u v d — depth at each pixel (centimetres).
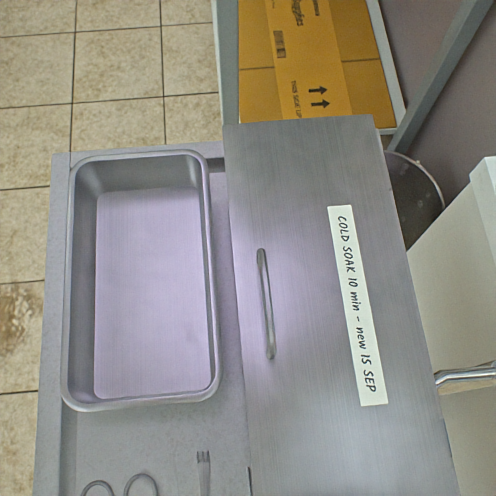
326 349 34.5
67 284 39.6
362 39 148.3
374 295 36.0
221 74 104.7
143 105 164.7
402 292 36.1
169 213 47.2
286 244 37.4
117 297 44.1
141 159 44.1
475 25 98.0
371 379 33.7
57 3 181.2
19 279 142.7
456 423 65.5
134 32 176.2
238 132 41.1
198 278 44.8
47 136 160.3
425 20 129.3
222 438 40.1
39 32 176.2
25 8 180.3
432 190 117.5
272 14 151.9
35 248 146.1
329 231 37.8
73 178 43.1
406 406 33.2
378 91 141.4
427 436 32.6
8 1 181.5
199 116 163.1
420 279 73.7
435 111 127.9
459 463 65.6
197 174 46.1
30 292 141.2
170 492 38.6
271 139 40.8
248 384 33.8
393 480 31.5
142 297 44.1
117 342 42.7
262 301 35.8
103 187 47.5
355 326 35.1
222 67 102.7
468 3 94.6
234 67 103.0
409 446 32.3
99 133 160.7
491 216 50.9
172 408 40.9
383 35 149.9
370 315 35.4
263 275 33.6
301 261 36.9
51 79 168.6
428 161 134.7
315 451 32.1
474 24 97.8
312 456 32.0
